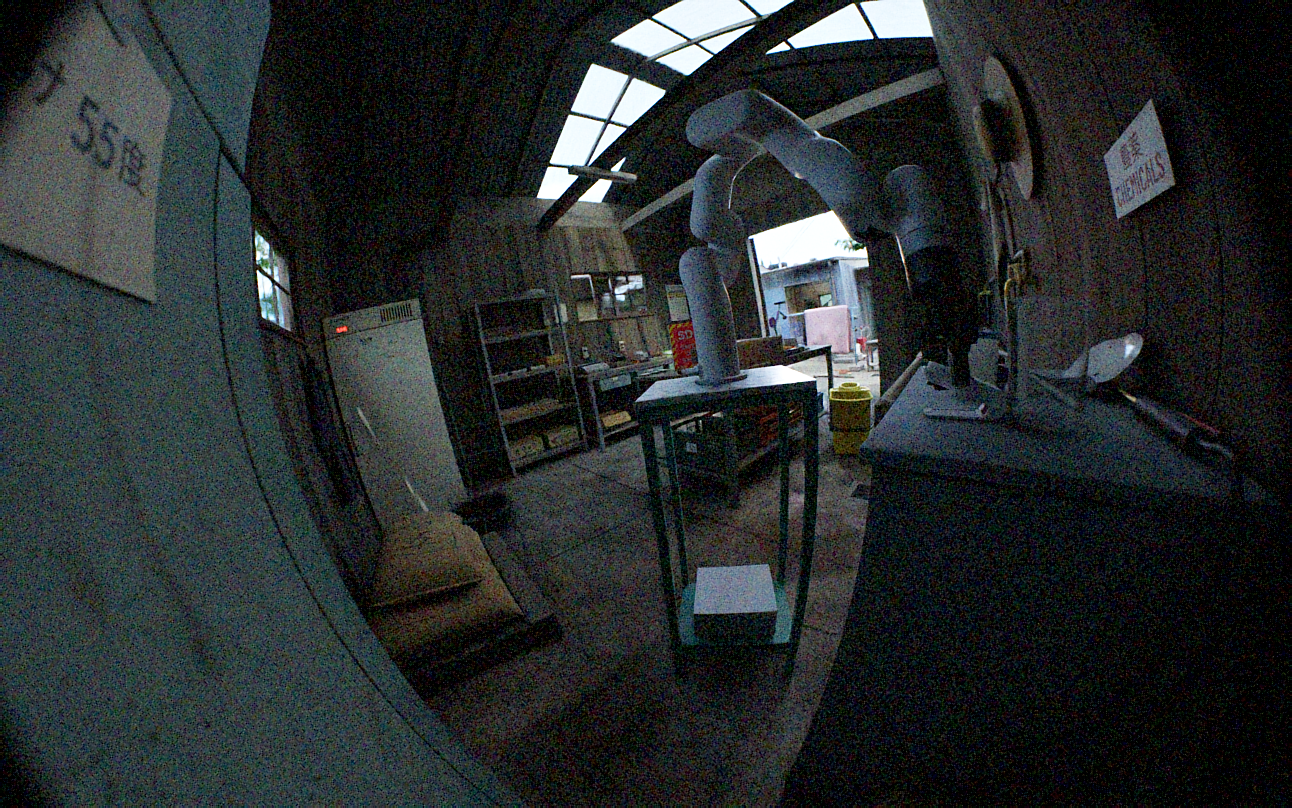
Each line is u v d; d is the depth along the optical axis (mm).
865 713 302
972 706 173
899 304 2469
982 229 1321
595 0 1145
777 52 1448
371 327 1953
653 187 3776
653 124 1699
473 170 2599
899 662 262
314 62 952
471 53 1478
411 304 2093
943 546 219
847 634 326
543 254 3368
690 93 1383
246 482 90
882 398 757
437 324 2859
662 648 974
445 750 164
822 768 374
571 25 1424
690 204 4185
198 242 63
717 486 2110
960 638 199
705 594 886
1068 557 112
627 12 1259
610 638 1061
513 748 657
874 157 2081
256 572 78
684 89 1388
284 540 109
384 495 2095
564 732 706
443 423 2315
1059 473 119
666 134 2942
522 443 3119
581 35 1561
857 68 1288
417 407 2196
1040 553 135
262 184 788
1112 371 156
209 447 70
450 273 2855
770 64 1639
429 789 106
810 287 10665
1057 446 144
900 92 1074
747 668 812
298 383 1217
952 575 211
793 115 364
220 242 80
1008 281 602
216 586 54
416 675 814
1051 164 230
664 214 4273
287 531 114
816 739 384
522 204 3159
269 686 56
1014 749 113
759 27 881
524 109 2155
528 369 3080
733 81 2006
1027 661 131
